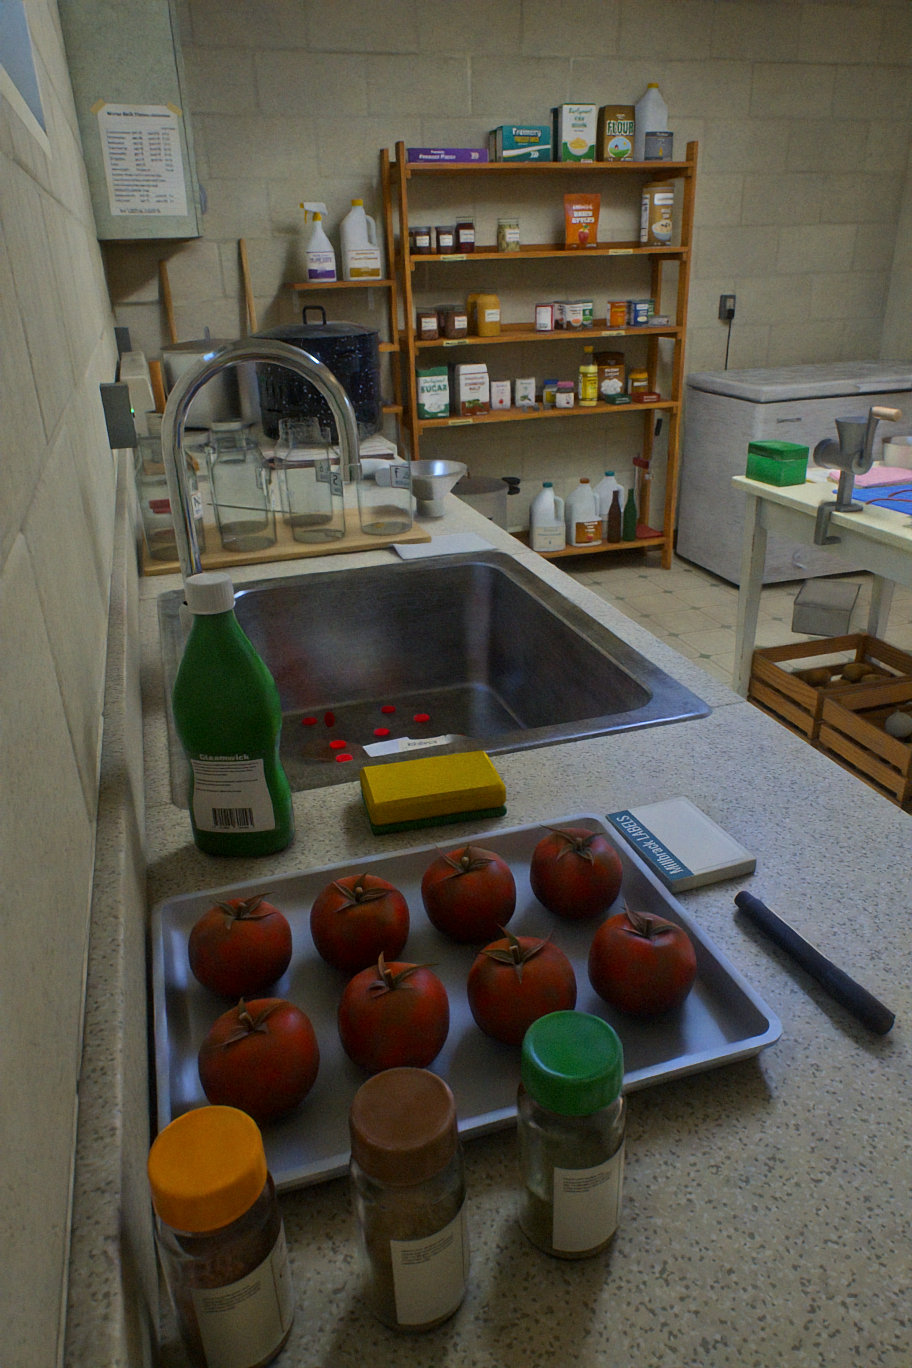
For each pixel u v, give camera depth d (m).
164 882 0.733
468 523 1.689
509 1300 0.432
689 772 0.862
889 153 4.210
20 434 0.555
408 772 0.817
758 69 3.900
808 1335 0.414
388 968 0.560
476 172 3.605
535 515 4.113
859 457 2.230
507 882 0.643
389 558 1.507
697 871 0.705
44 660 0.508
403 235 3.470
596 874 0.650
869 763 2.453
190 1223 0.362
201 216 2.829
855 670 2.942
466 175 3.724
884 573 2.240
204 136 3.412
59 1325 0.329
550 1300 0.431
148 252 3.497
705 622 3.736
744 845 0.754
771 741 0.911
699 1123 0.516
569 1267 0.445
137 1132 0.452
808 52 3.934
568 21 3.619
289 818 0.762
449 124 3.633
